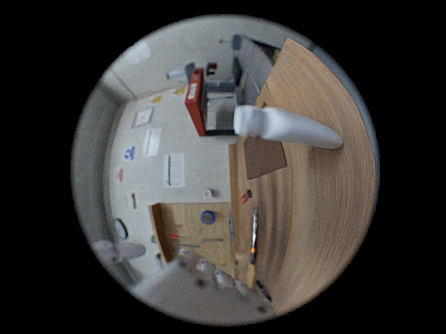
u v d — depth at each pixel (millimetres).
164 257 465
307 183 112
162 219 607
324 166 80
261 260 234
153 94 732
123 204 584
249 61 306
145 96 709
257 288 198
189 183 677
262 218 276
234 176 686
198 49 395
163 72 546
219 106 766
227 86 693
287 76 100
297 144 130
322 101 60
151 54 283
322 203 80
